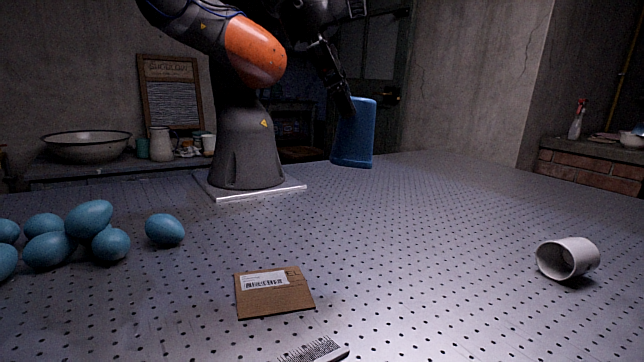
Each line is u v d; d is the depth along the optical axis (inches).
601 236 32.03
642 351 17.95
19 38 66.21
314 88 208.87
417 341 17.76
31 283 20.66
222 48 31.83
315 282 22.36
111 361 15.53
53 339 16.58
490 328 19.02
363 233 29.87
